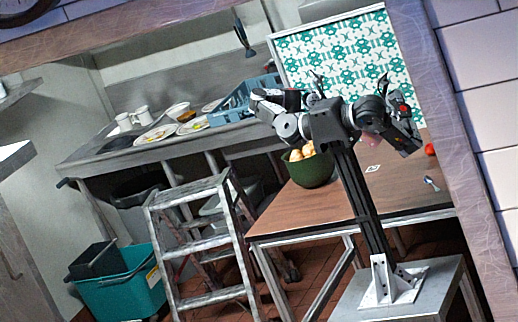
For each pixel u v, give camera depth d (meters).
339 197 4.167
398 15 1.140
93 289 5.455
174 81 5.969
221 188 4.755
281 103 3.816
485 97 1.156
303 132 3.611
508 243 1.225
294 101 3.838
